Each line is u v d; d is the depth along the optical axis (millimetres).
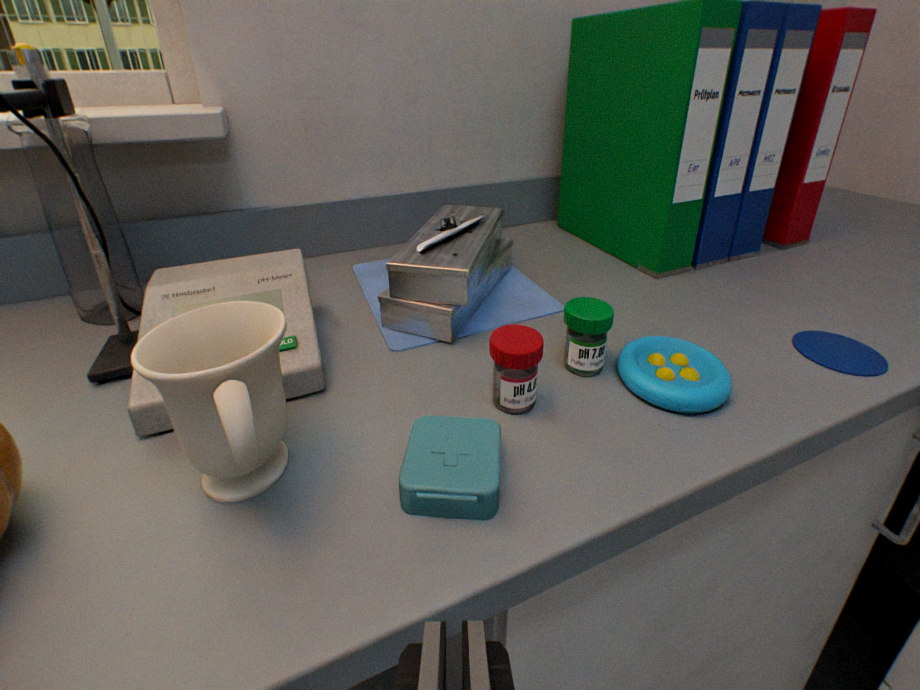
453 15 758
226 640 260
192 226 696
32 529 324
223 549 309
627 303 623
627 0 875
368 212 798
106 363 479
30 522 329
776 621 583
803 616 623
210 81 657
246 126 695
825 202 1065
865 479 529
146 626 267
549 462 374
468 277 502
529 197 919
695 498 354
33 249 628
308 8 673
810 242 828
